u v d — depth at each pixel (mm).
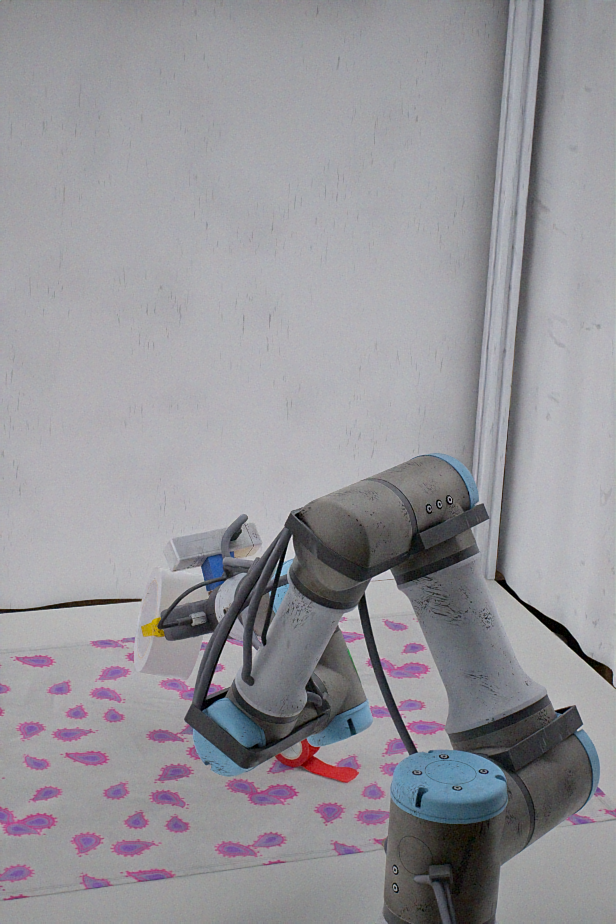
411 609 2505
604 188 2306
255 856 1930
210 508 2488
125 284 2368
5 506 2404
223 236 2382
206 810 2008
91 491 2437
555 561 2478
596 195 2322
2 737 2131
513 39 2404
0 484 2395
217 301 2405
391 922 1649
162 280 2374
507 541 2605
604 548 2349
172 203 2348
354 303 2464
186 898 1855
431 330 2508
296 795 2045
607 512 2335
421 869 1613
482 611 1717
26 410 2370
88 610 2452
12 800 2007
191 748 2129
